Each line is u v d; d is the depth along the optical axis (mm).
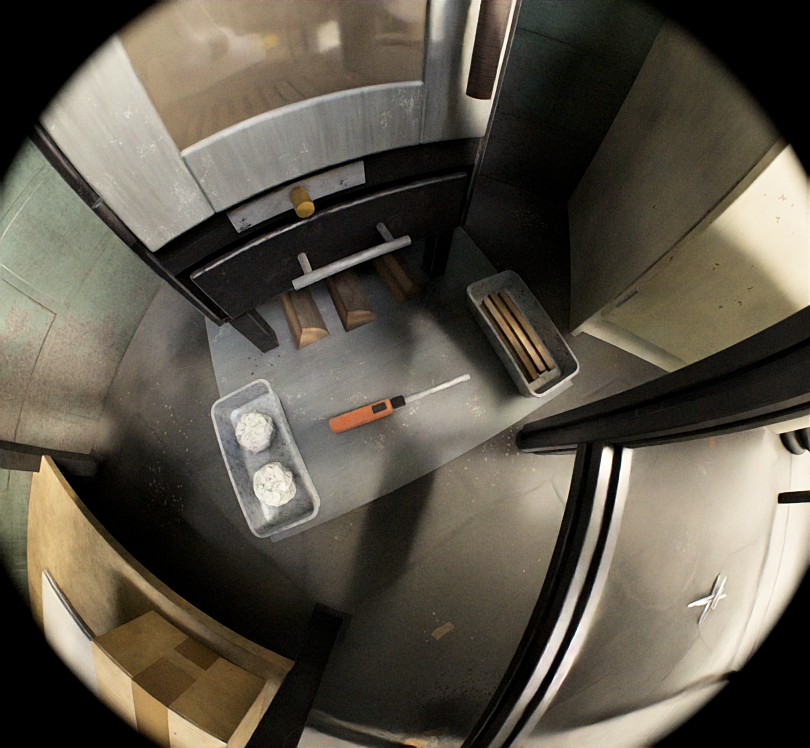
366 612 337
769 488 368
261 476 350
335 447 417
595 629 312
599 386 462
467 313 495
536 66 326
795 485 352
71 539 191
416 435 426
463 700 274
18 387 191
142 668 97
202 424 420
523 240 566
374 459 413
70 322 294
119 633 116
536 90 380
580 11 169
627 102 292
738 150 94
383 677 294
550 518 388
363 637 321
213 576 336
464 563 367
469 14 94
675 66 130
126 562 201
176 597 206
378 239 322
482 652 312
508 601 344
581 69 289
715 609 275
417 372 458
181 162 123
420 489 403
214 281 246
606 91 307
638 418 173
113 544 211
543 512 392
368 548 372
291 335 473
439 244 423
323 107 142
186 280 247
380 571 361
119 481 370
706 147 138
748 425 88
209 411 428
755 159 77
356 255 278
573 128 428
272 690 169
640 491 397
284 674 180
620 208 353
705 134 132
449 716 259
